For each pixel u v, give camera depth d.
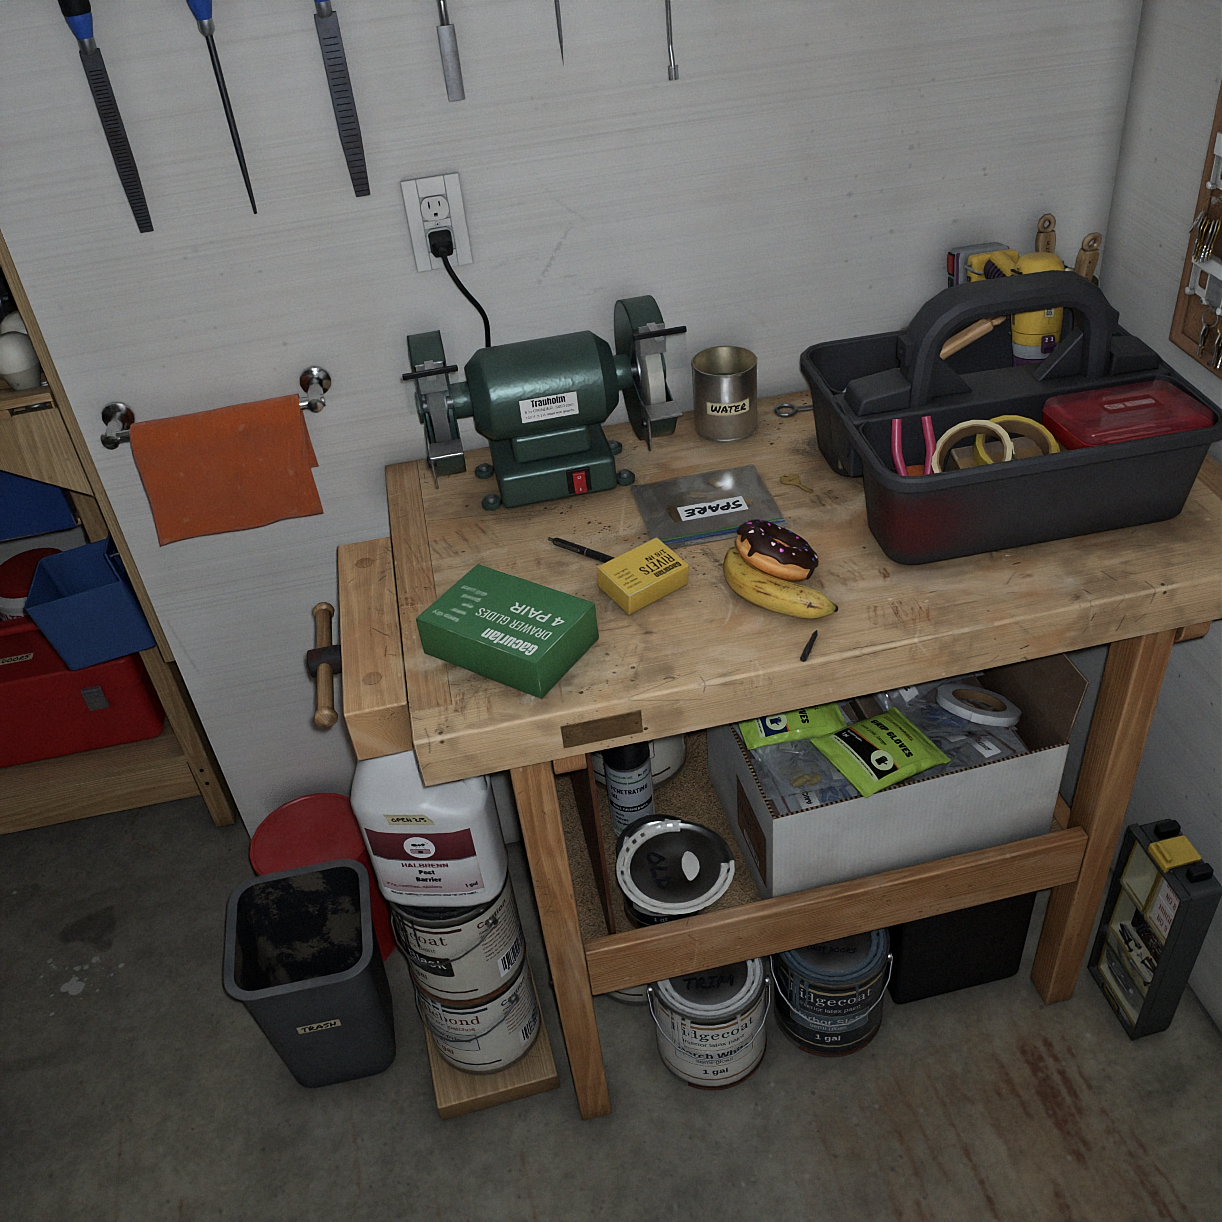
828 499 1.464
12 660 2.067
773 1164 1.651
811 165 1.490
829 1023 1.715
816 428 1.531
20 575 2.223
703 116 1.425
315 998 1.644
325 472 1.613
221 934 2.047
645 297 1.449
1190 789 1.697
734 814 1.661
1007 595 1.290
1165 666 1.375
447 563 1.426
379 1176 1.684
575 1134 1.711
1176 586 1.281
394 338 1.517
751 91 1.418
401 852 1.466
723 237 1.525
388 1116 1.756
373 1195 1.662
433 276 1.478
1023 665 1.569
